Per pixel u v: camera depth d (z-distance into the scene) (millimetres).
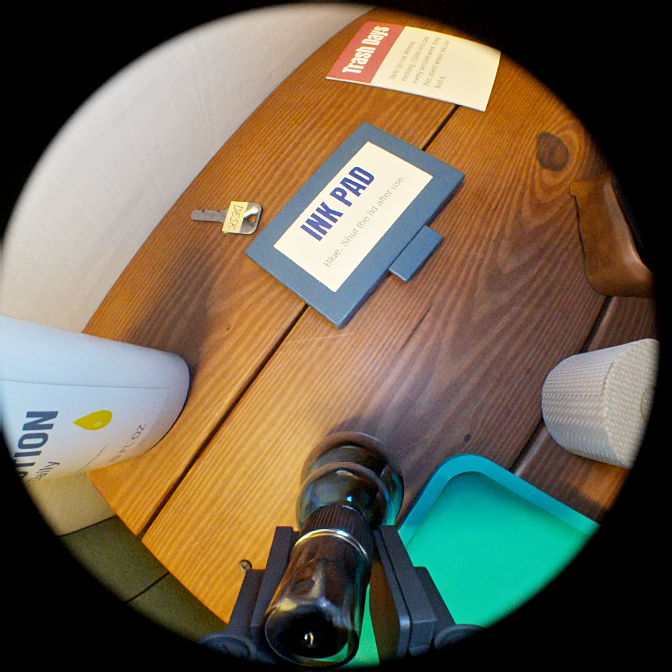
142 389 134
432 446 146
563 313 146
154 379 143
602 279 134
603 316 143
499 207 162
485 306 154
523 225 158
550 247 153
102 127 135
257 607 51
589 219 138
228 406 169
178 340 181
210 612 346
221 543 154
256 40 170
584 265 146
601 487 125
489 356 149
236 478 160
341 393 159
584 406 105
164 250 196
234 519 156
